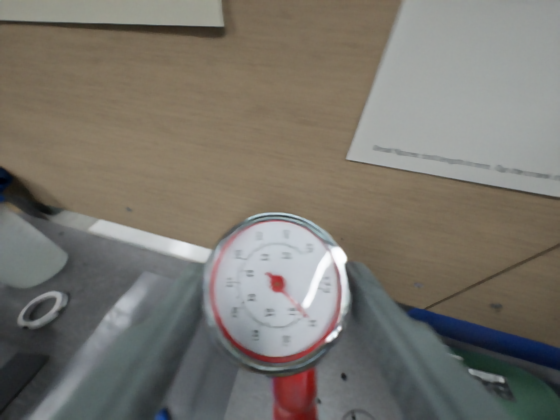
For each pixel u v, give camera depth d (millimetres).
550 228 129
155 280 375
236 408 257
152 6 99
